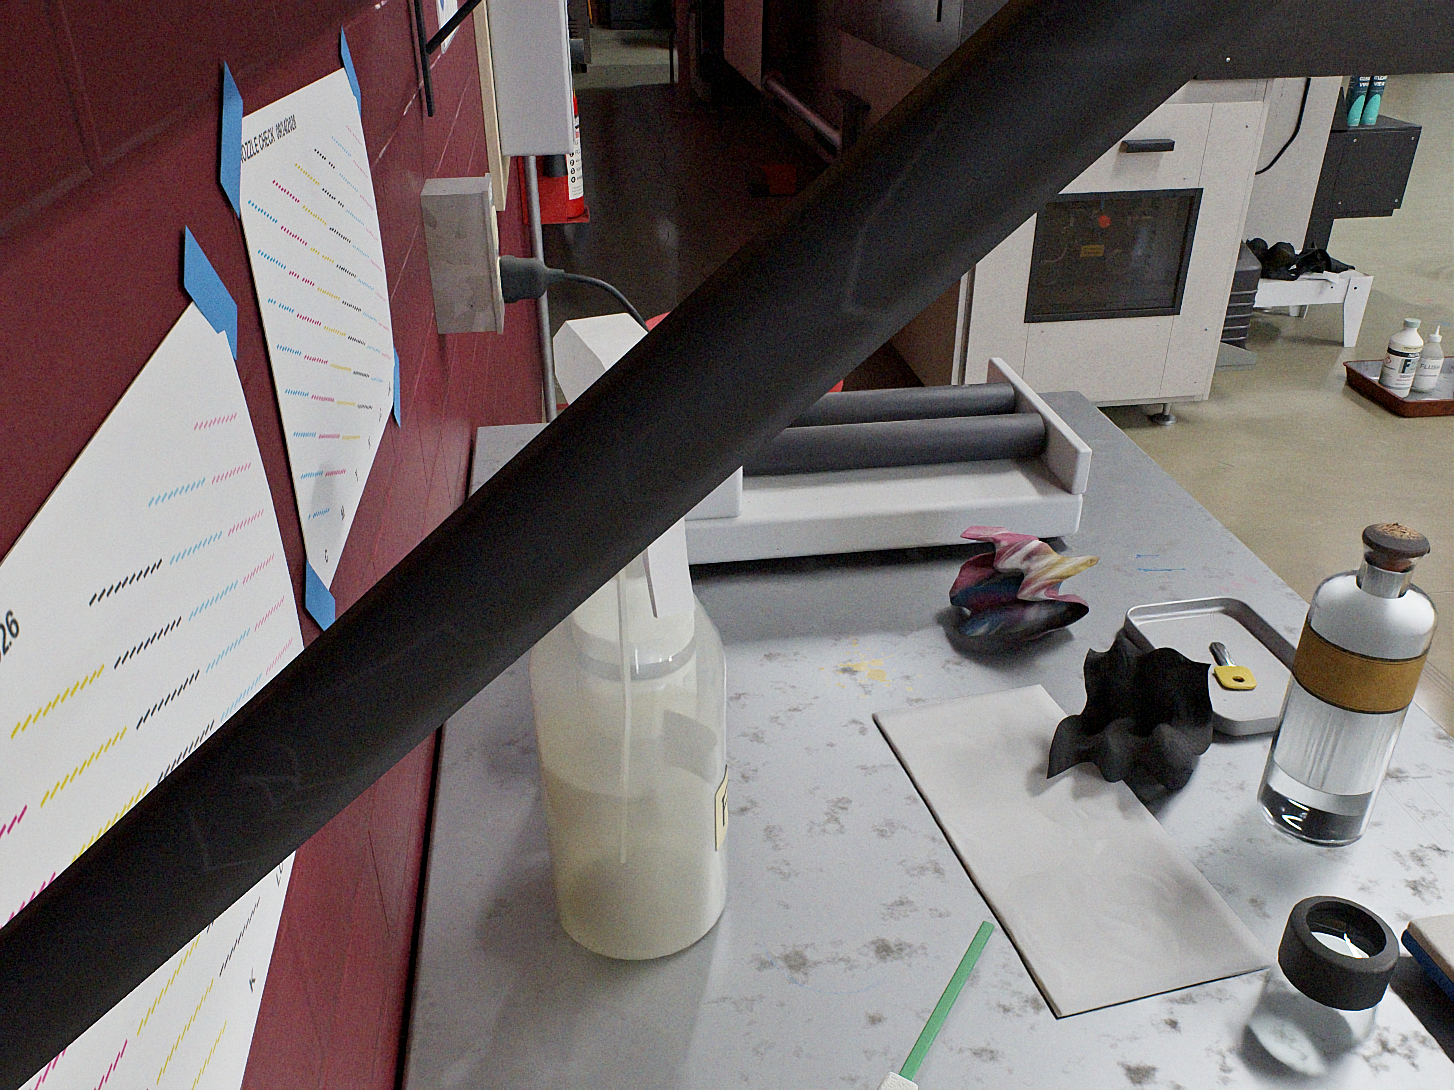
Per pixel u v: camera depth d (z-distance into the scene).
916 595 0.844
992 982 0.546
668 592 0.436
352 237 0.539
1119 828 0.631
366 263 0.569
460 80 1.303
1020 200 0.052
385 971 0.509
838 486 0.896
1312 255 3.808
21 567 0.207
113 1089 0.227
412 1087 0.500
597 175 6.308
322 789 0.062
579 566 0.058
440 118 1.041
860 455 0.895
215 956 0.288
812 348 0.053
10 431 0.209
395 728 0.061
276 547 0.367
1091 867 0.607
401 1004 0.541
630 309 0.936
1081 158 0.052
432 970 0.554
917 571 0.873
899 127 0.052
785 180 5.809
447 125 1.104
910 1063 0.504
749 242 0.056
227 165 0.352
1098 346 3.134
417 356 0.766
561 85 1.687
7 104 0.217
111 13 0.272
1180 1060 0.509
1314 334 4.006
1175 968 0.550
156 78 0.300
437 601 0.058
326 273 0.484
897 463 0.906
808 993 0.541
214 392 0.321
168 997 0.257
